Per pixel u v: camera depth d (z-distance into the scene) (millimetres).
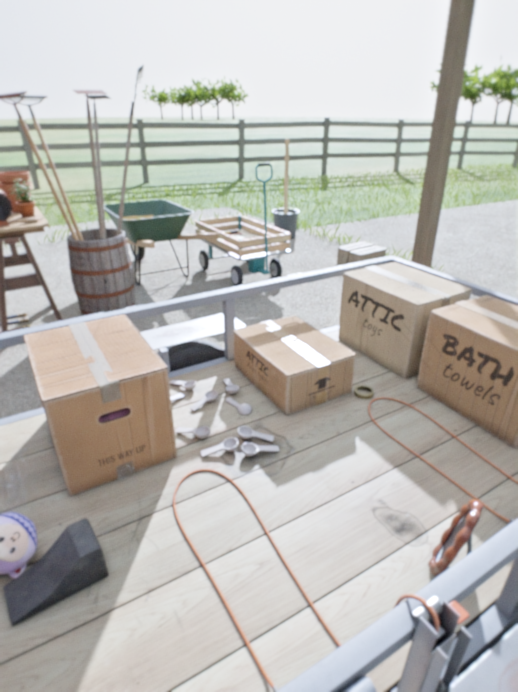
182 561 1008
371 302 1764
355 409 1537
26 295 3715
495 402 1373
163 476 1247
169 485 1217
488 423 1415
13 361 2723
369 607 914
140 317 1555
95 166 2688
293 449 1352
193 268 4372
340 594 940
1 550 911
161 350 1705
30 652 827
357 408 1542
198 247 5058
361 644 567
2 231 2603
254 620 889
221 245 3860
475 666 722
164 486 1214
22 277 2791
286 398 1468
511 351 1287
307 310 3453
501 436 1384
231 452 1339
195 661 819
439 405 1559
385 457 1321
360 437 1403
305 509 1146
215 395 1585
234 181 9907
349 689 528
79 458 1141
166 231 3809
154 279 4080
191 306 1644
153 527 1092
